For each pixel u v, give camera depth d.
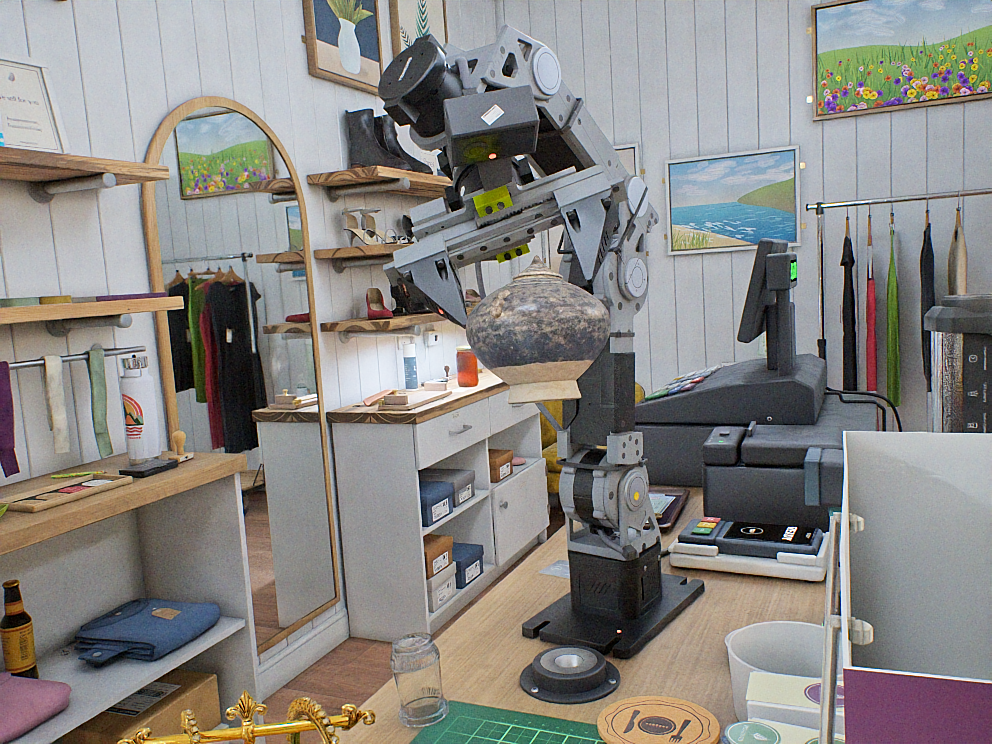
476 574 3.402
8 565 1.941
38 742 1.638
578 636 0.877
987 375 0.623
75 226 2.125
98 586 2.160
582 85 4.331
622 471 0.902
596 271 0.639
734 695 0.717
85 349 2.147
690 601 0.969
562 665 0.820
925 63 3.683
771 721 0.579
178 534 2.217
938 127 3.721
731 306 4.175
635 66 4.210
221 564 2.170
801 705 0.596
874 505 0.419
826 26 3.818
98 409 2.008
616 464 0.893
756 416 1.423
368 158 3.123
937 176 3.746
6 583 1.849
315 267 3.020
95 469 2.052
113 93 2.236
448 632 0.934
